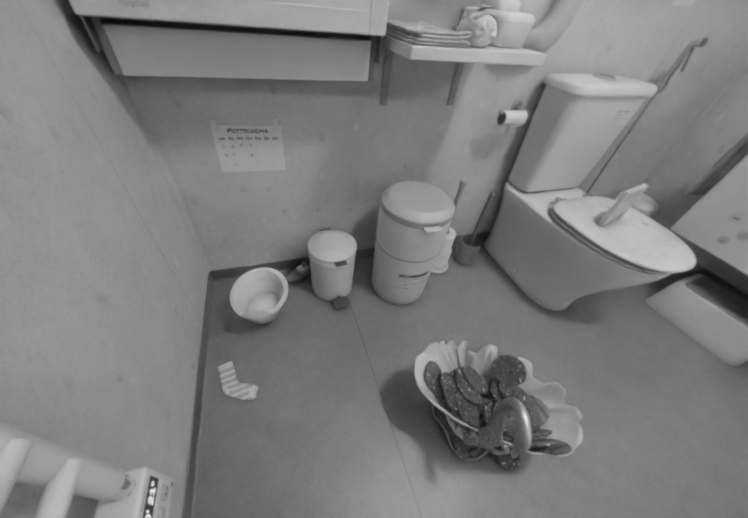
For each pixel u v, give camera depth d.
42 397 0.359
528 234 1.239
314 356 1.032
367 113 0.949
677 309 1.268
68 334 0.415
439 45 0.649
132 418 0.535
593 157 1.164
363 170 1.094
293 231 1.196
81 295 0.453
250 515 0.713
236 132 0.872
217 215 1.045
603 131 1.074
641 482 0.833
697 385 1.074
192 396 0.832
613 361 1.119
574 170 1.189
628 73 1.141
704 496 0.821
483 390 0.803
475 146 1.169
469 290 1.331
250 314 0.938
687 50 1.079
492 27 0.646
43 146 0.423
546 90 1.024
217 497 0.733
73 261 0.447
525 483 0.808
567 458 0.862
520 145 1.234
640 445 0.905
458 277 1.388
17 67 0.398
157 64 0.622
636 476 0.843
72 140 0.488
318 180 1.067
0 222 0.340
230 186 0.984
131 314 0.585
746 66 1.288
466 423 0.770
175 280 0.839
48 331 0.383
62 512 0.251
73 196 0.470
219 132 0.858
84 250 0.476
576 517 0.763
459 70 0.936
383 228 1.010
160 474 0.417
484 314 1.236
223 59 0.649
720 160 1.155
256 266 1.266
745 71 1.293
